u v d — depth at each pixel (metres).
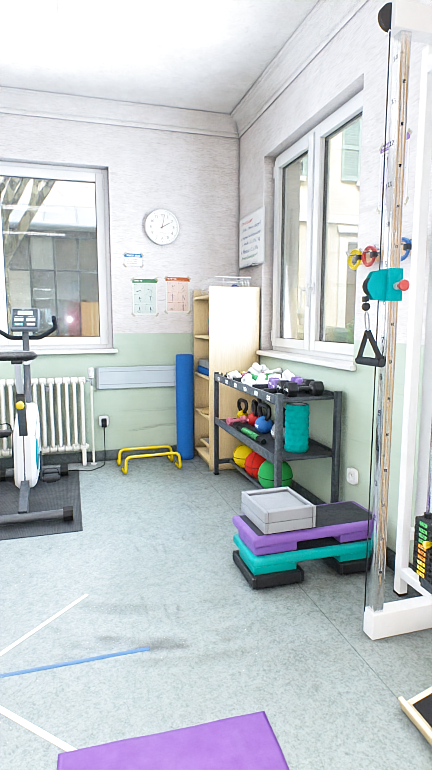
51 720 1.454
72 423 4.043
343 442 2.723
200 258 4.165
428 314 1.944
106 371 4.046
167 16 2.690
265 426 3.198
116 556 2.465
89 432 4.091
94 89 3.537
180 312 4.174
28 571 2.319
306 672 1.651
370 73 2.359
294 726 1.431
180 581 2.228
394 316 1.675
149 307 4.095
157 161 3.965
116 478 3.686
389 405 1.715
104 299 4.058
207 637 1.834
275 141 3.437
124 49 3.016
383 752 1.344
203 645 1.789
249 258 3.978
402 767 1.299
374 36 2.318
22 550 2.531
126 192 3.928
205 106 3.820
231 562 2.403
